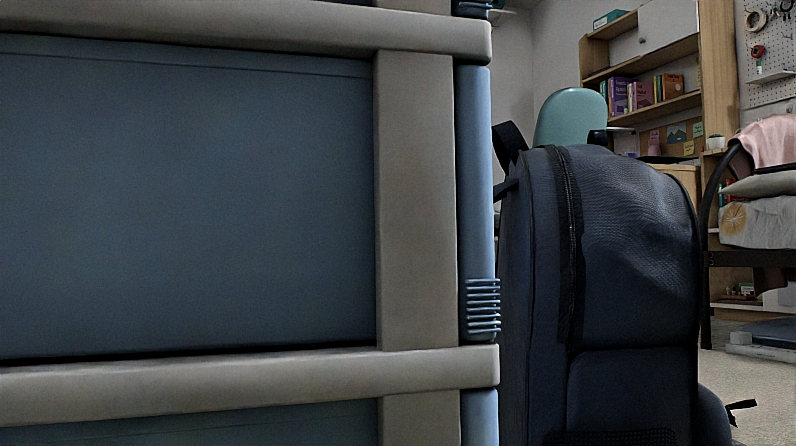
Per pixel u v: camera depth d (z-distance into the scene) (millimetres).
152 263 381
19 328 357
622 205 615
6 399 332
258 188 402
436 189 419
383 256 405
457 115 435
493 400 426
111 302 373
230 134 398
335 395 389
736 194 2043
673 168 3114
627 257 592
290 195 409
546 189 634
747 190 1996
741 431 1130
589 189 629
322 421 406
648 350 602
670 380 602
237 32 382
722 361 1857
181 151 388
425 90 420
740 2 3274
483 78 436
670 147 3732
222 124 396
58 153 366
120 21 360
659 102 3509
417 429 406
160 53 384
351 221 421
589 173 639
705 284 2133
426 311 412
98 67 374
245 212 399
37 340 359
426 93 420
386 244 406
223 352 405
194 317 388
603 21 4062
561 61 4817
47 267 362
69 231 367
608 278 592
